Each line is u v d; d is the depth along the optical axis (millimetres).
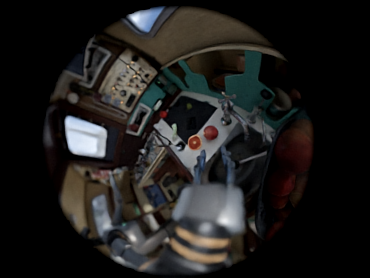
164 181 976
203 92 366
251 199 118
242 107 221
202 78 247
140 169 747
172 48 131
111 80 200
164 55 190
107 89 220
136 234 124
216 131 253
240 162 288
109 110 325
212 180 320
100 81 148
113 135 481
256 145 212
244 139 162
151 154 646
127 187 1124
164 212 852
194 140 361
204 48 86
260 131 165
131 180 682
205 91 341
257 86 82
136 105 436
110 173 465
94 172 411
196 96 423
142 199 1001
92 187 368
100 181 540
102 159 490
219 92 299
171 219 427
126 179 1253
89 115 209
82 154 270
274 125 103
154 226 456
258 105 124
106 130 405
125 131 506
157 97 513
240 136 253
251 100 146
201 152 164
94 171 383
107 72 143
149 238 154
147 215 582
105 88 205
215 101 330
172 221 374
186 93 493
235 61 177
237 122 243
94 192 349
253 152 246
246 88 125
